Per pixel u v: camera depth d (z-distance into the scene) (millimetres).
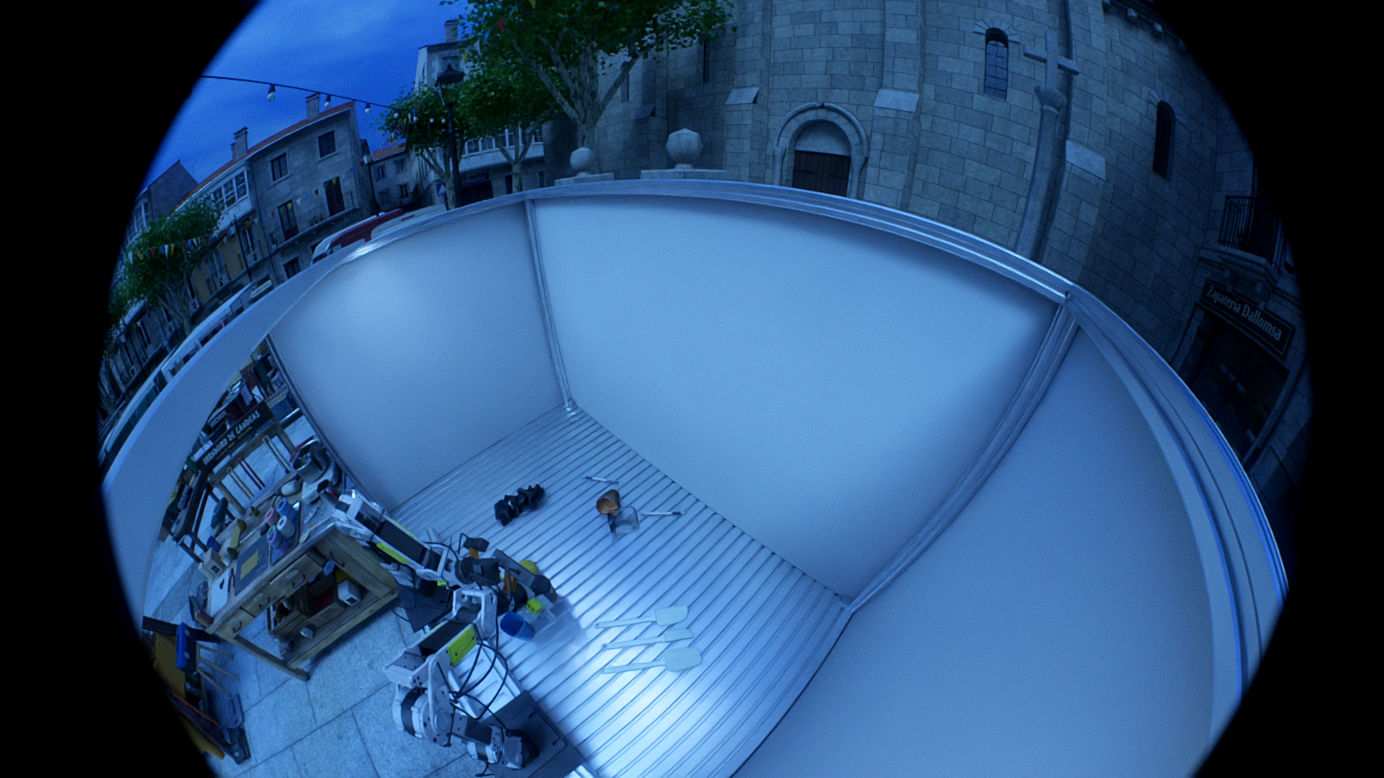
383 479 886
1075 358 227
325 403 630
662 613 804
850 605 785
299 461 896
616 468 1202
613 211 704
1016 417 340
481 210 798
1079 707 51
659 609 816
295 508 841
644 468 1206
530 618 759
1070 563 130
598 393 1240
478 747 335
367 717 731
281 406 1436
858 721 282
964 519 417
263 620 730
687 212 578
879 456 563
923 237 326
